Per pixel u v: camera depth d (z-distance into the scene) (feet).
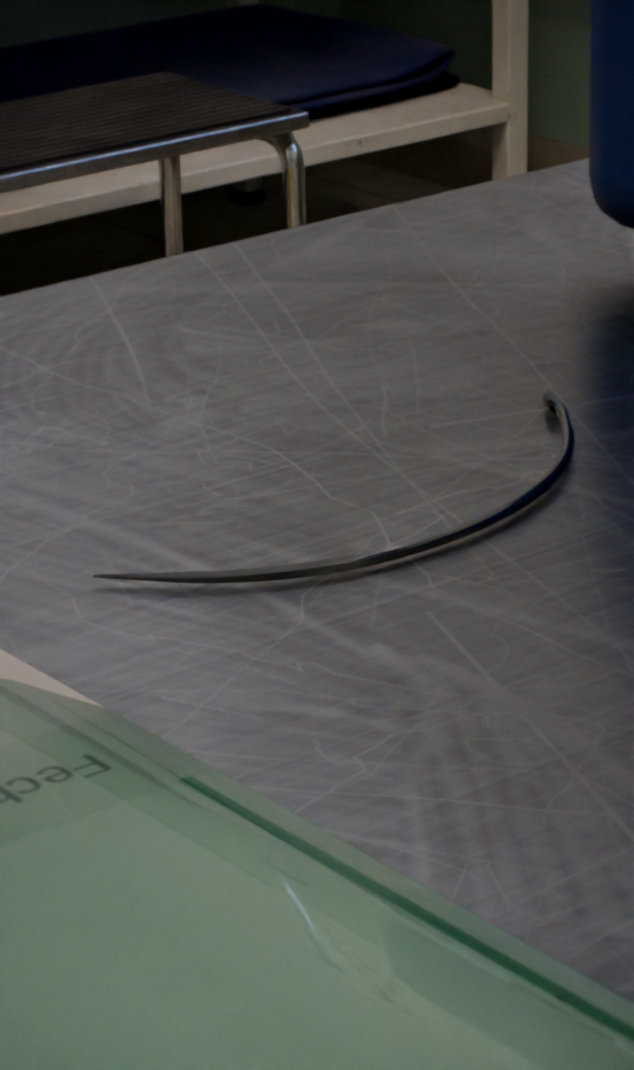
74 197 10.157
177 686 1.002
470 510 1.146
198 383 1.291
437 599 1.066
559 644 1.028
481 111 11.192
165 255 10.055
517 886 0.869
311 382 1.290
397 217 1.527
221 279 1.433
